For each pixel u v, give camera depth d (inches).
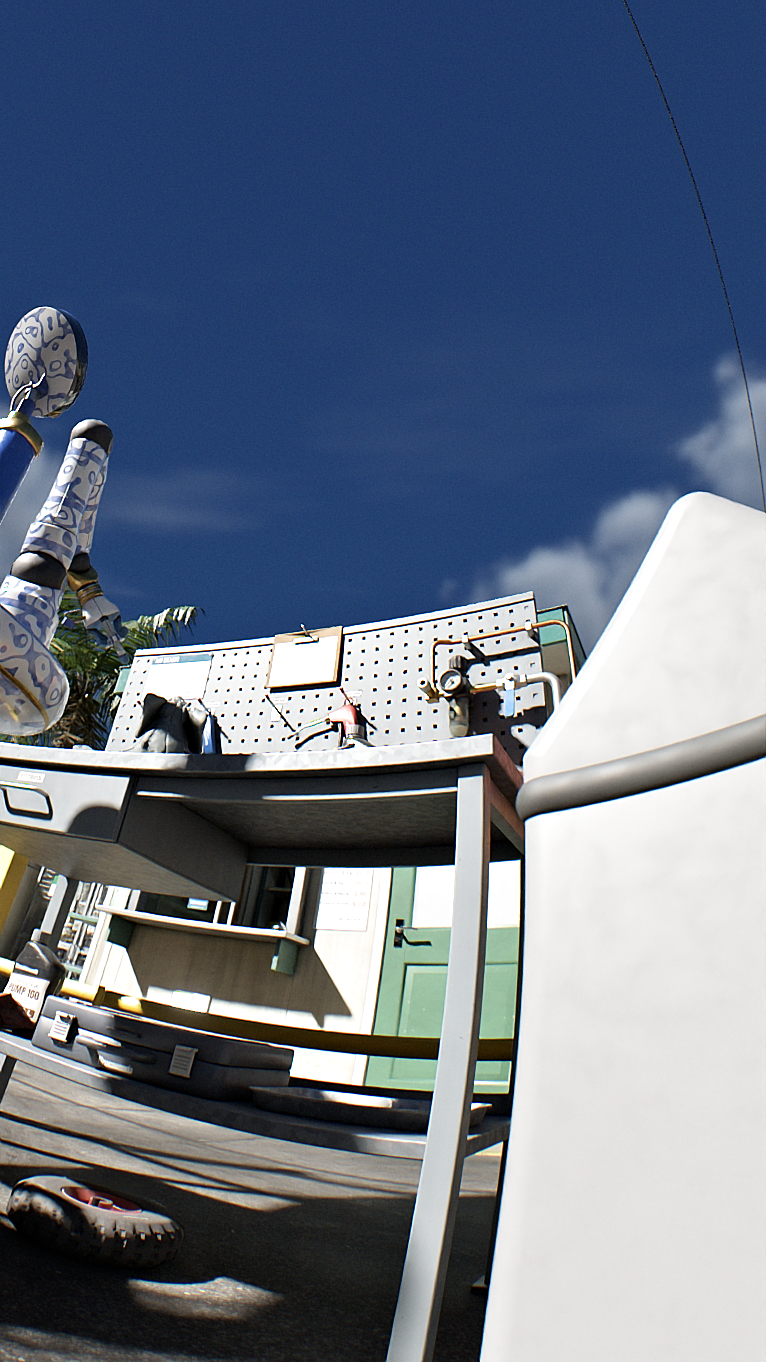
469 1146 14.56
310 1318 9.61
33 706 39.59
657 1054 7.21
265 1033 35.76
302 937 103.38
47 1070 24.56
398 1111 18.06
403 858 40.99
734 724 12.64
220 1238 18.31
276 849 46.98
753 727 12.08
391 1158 41.05
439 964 85.45
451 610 59.37
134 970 110.88
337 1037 33.25
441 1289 8.21
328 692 59.46
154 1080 23.88
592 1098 7.18
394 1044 30.85
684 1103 5.81
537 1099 7.90
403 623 61.31
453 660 52.39
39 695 39.69
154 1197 24.39
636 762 13.84
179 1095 21.96
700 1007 7.53
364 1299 11.03
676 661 15.40
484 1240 16.68
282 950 97.94
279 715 60.00
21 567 48.91
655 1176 4.72
